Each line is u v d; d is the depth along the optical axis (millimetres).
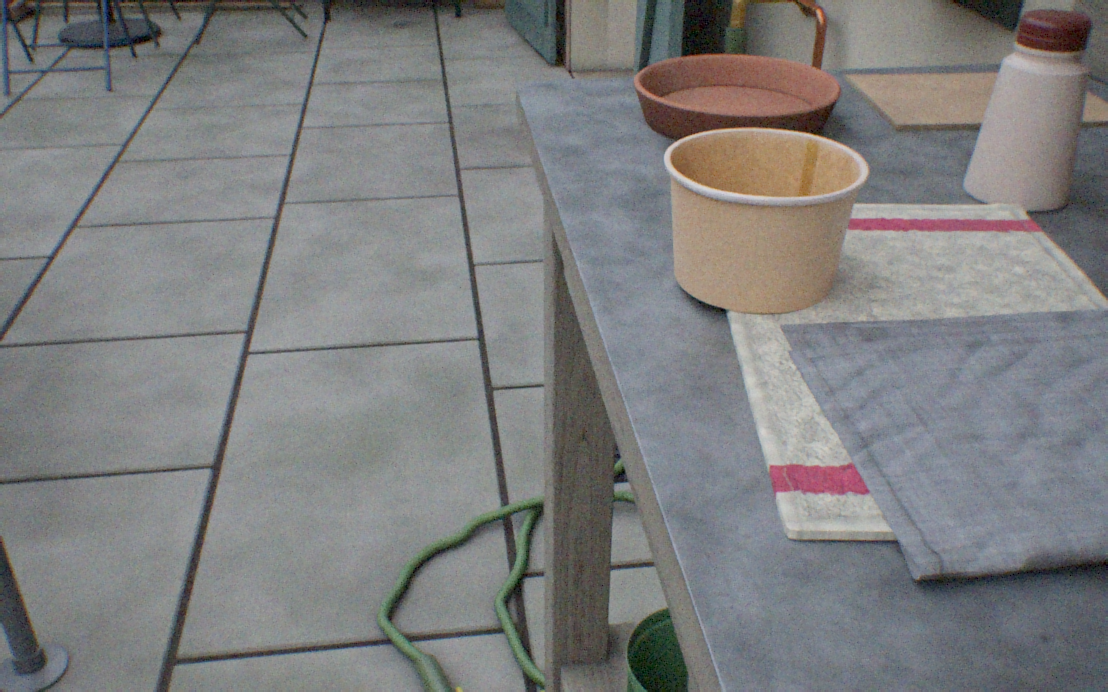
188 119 3441
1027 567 345
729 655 320
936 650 322
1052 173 609
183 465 1816
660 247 576
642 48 1994
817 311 502
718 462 405
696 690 464
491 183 2959
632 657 966
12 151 3171
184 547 1630
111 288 2391
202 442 1873
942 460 391
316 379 2057
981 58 1071
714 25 2018
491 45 4279
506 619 1475
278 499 1734
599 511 989
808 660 318
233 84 3787
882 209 612
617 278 543
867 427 412
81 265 2494
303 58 4095
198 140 3263
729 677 313
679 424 428
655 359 472
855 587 346
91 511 1705
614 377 468
